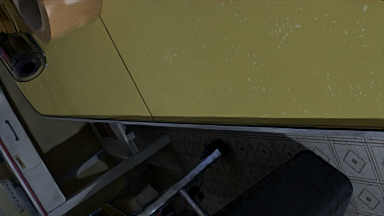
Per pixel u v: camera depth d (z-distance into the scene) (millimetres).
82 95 539
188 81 310
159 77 343
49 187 2150
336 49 190
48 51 563
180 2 267
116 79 418
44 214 2081
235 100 275
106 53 404
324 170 1458
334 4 178
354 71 188
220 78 275
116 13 345
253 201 1371
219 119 303
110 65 412
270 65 231
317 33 194
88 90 508
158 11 292
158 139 2468
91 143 2887
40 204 2073
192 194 2489
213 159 1921
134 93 400
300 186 1412
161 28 301
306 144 1535
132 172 3006
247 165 1943
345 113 205
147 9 303
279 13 206
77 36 444
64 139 2799
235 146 1940
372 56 176
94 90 490
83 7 343
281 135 1626
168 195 1894
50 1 318
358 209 1484
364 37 174
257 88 251
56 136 2774
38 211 2074
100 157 2802
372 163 1319
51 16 326
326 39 191
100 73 445
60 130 2788
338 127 214
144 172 2945
